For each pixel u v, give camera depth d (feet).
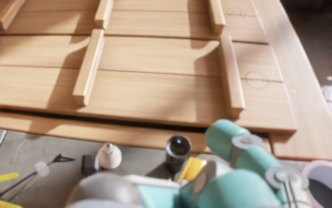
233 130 0.444
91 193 0.201
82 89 1.813
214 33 2.067
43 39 2.453
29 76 2.163
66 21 2.571
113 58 2.114
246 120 1.524
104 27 2.358
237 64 1.827
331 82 3.408
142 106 1.763
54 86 2.037
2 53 2.438
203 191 0.228
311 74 1.669
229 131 0.447
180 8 2.389
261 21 2.144
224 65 1.717
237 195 0.185
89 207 0.179
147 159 1.562
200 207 0.221
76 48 2.279
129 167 1.553
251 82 1.697
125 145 1.668
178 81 1.838
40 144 1.780
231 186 0.199
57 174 1.615
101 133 1.748
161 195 0.245
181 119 1.637
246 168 0.373
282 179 0.302
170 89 1.807
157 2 2.514
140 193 0.223
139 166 1.544
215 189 0.211
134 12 2.467
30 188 1.586
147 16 2.391
